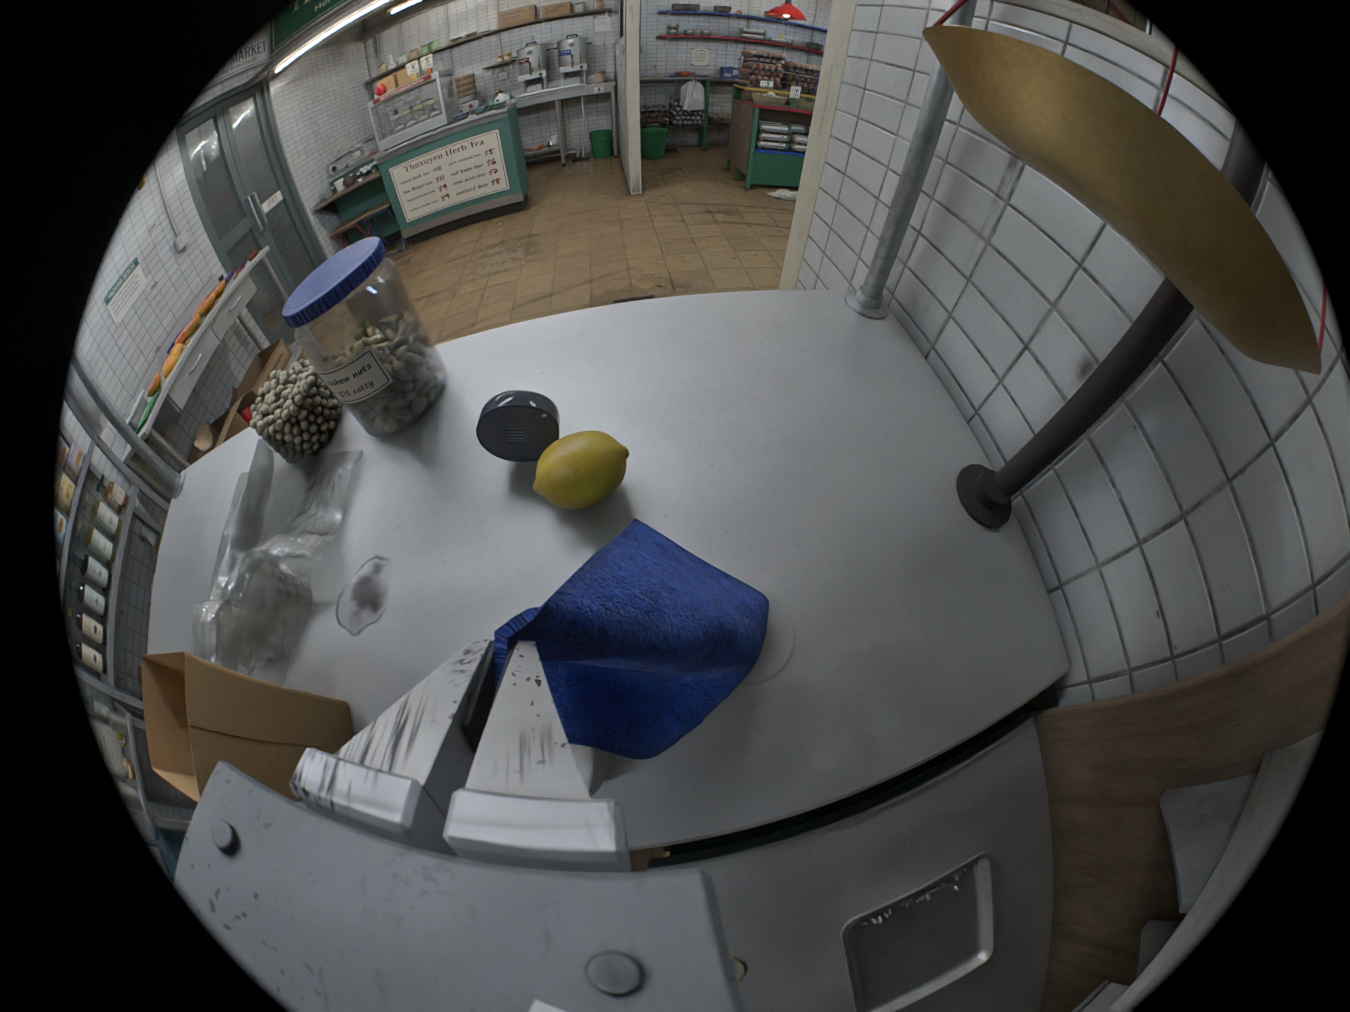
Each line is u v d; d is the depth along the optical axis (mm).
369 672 225
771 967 171
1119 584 210
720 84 2594
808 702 245
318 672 214
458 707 71
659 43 2054
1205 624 119
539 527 291
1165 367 141
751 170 2377
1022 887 182
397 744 55
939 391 387
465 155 1699
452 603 259
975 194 260
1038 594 285
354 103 1211
